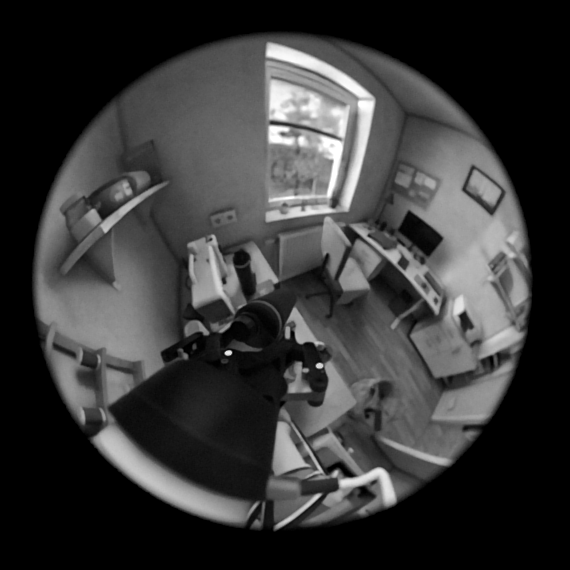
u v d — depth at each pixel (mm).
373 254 1231
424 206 798
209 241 496
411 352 1031
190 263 358
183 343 94
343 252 716
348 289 1043
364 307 1460
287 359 117
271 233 1043
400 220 1185
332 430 644
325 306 1464
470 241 407
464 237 467
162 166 317
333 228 796
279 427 180
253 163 559
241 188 653
